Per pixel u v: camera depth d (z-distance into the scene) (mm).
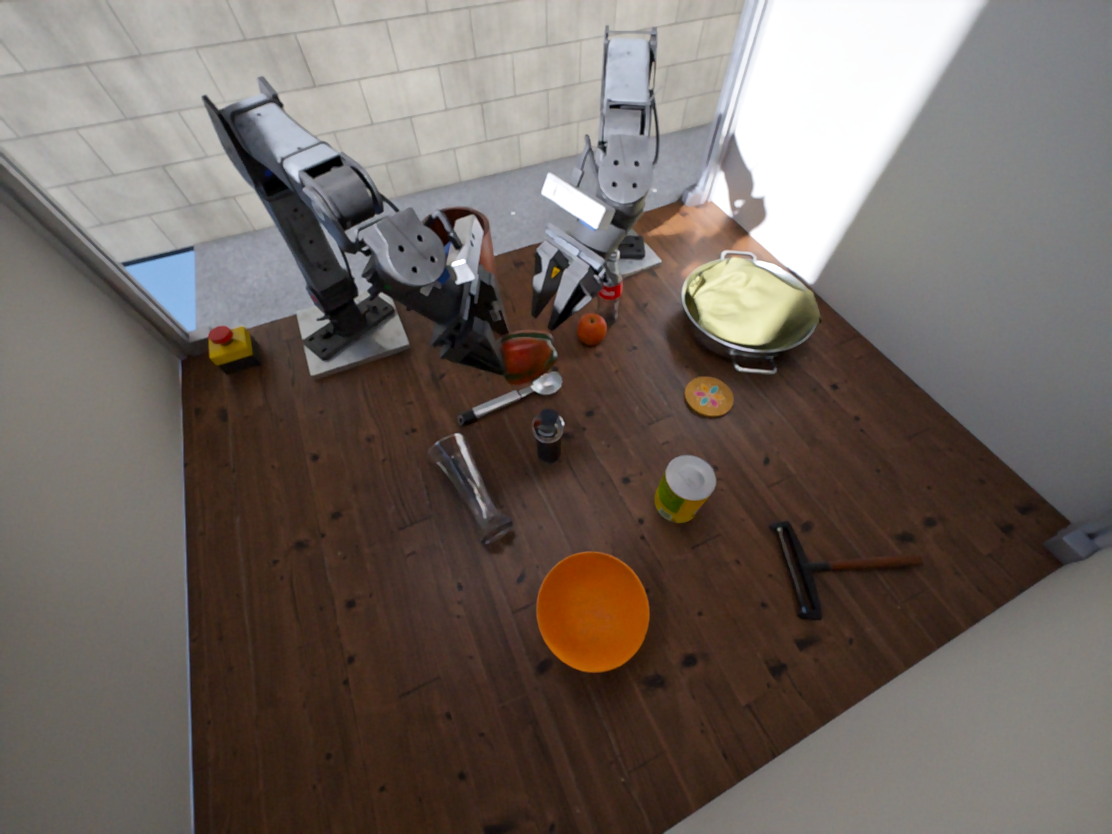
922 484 790
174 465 783
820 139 904
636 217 584
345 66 2113
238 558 719
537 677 632
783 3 873
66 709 459
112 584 569
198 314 2164
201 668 637
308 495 776
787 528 736
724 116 1051
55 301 662
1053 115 603
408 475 797
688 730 599
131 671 548
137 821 485
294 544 731
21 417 537
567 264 621
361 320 944
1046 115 609
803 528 747
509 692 622
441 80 2312
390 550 726
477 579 702
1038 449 757
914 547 731
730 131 1085
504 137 2663
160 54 1845
